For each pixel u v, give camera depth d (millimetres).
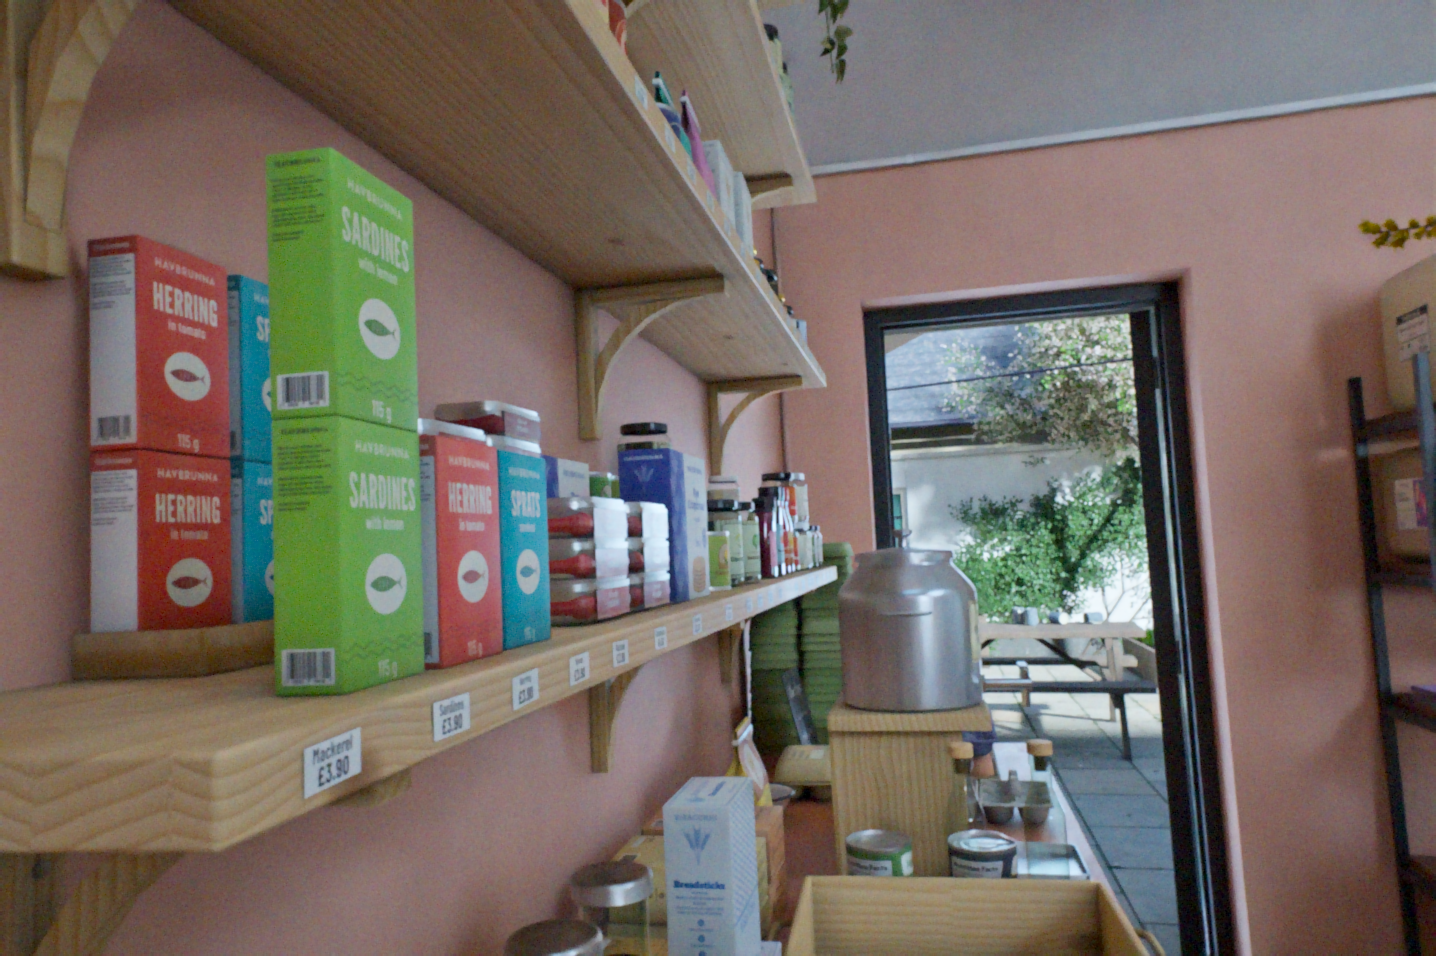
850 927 1034
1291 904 2647
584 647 548
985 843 1072
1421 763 2604
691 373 1830
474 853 880
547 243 1035
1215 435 2750
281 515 379
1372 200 2704
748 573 1252
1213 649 2798
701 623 827
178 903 544
